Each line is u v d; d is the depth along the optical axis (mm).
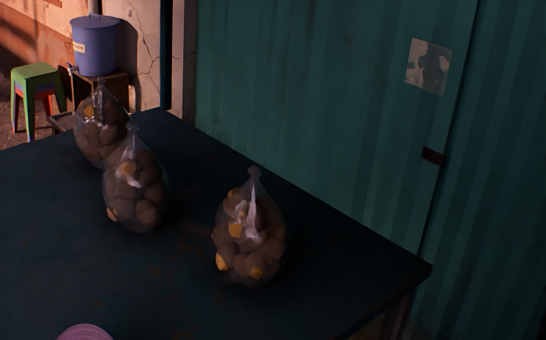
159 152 982
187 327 624
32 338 583
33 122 3958
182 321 632
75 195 840
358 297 692
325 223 831
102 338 535
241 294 681
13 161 913
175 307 651
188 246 755
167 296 666
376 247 788
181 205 841
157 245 751
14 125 4158
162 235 772
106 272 693
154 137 1031
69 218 786
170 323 627
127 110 3451
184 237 772
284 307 667
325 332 635
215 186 897
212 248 756
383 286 714
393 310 797
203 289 683
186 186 890
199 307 654
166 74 1105
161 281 688
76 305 636
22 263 690
